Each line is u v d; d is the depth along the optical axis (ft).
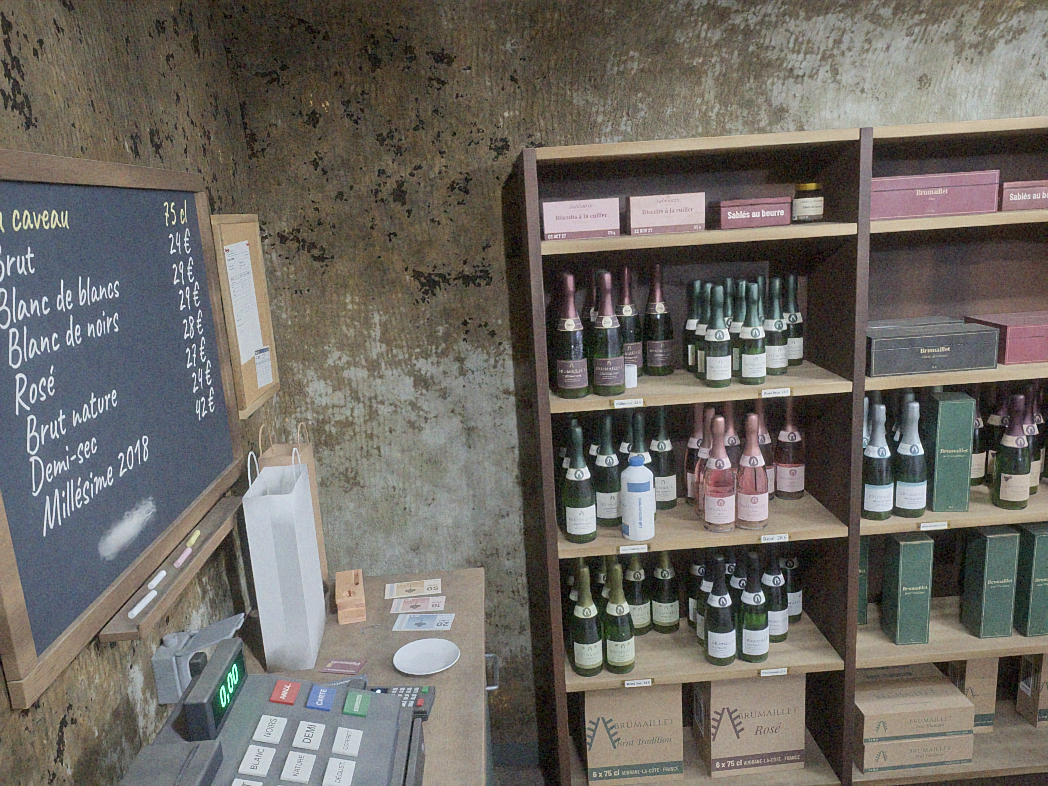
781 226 7.060
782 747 8.170
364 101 7.386
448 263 7.819
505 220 7.757
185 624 5.312
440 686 5.396
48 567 3.725
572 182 7.663
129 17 5.206
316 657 5.842
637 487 7.285
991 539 7.716
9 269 3.585
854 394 7.123
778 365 7.491
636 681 7.657
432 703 5.144
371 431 8.144
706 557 7.941
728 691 7.978
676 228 7.183
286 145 7.512
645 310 7.963
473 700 5.218
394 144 7.556
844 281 7.133
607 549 7.359
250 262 7.260
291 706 4.255
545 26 7.004
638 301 7.941
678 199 7.128
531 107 7.498
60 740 3.792
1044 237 7.978
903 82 7.568
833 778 8.075
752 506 7.411
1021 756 8.212
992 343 7.187
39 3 4.119
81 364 4.152
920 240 7.930
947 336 7.154
